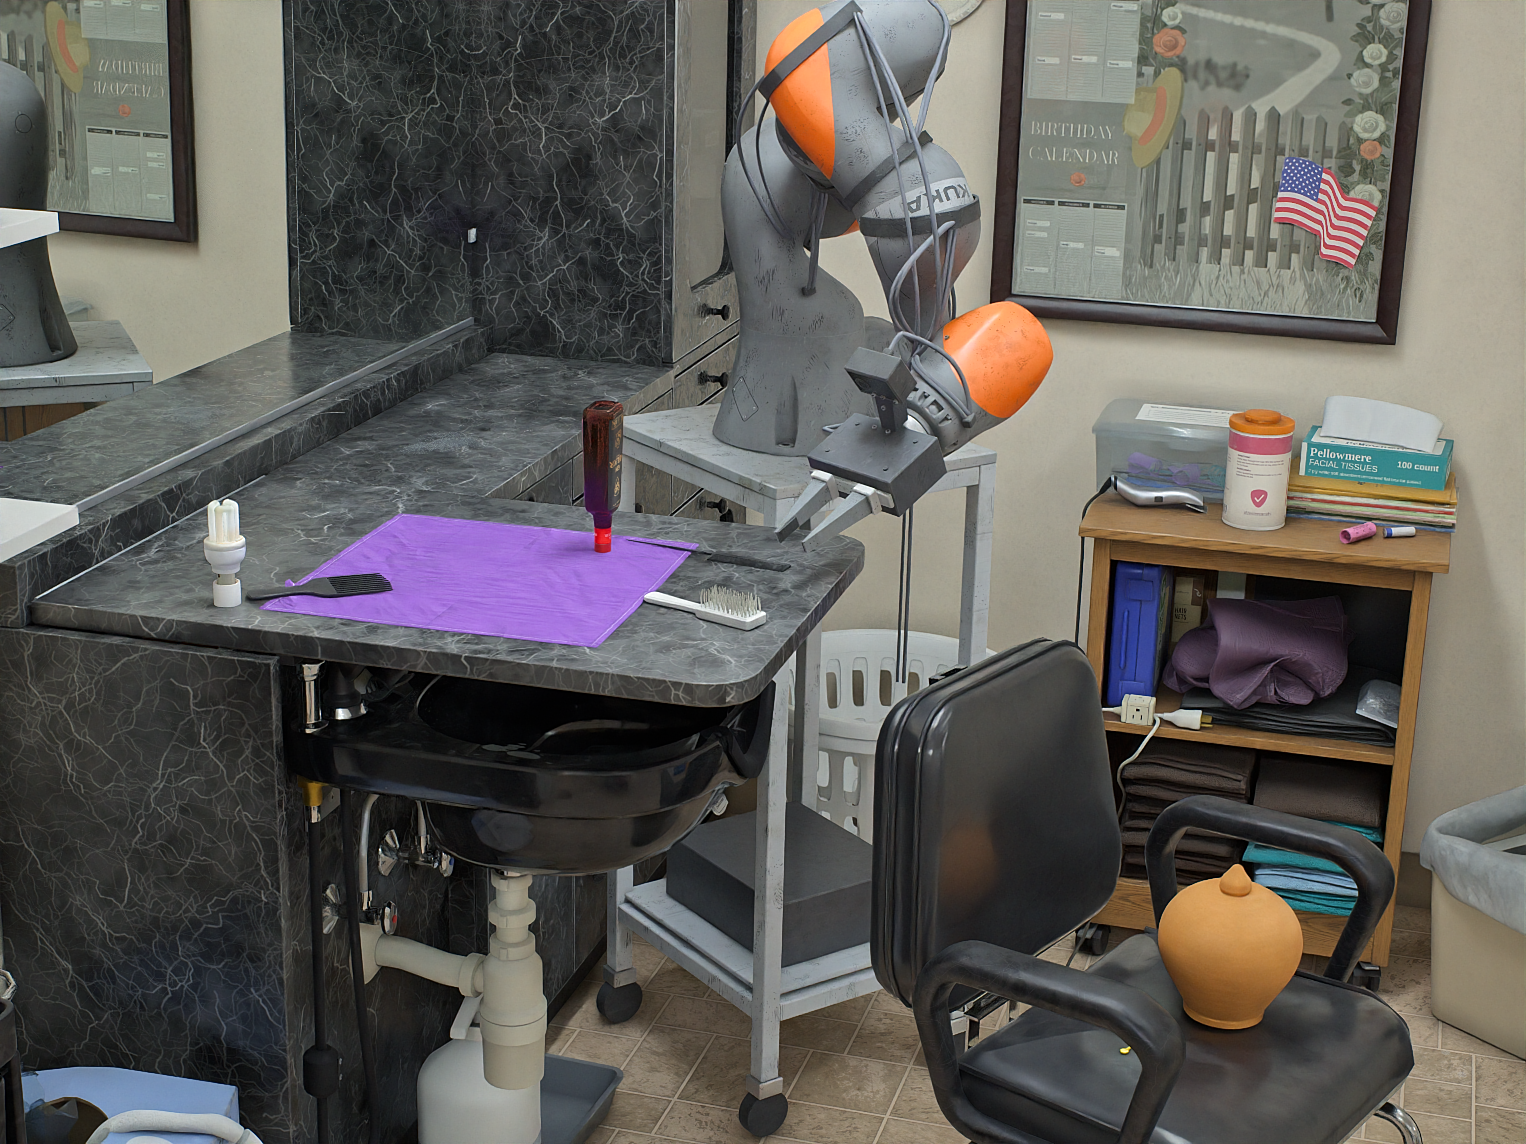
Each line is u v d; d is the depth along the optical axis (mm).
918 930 2596
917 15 2756
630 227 3691
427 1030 3190
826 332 3194
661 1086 3481
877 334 3293
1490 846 3766
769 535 2888
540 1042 2898
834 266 4075
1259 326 3873
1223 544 3611
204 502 2949
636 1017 3678
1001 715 2668
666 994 3751
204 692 2537
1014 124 3895
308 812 2638
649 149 3645
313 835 2647
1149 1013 2374
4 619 2586
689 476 3228
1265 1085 2547
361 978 2768
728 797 4423
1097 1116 2500
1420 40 3680
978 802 2630
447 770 2546
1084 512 3796
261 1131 2686
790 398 3210
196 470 2938
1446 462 3724
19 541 2170
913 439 2666
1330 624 3787
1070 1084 2550
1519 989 3581
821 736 3789
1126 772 3803
